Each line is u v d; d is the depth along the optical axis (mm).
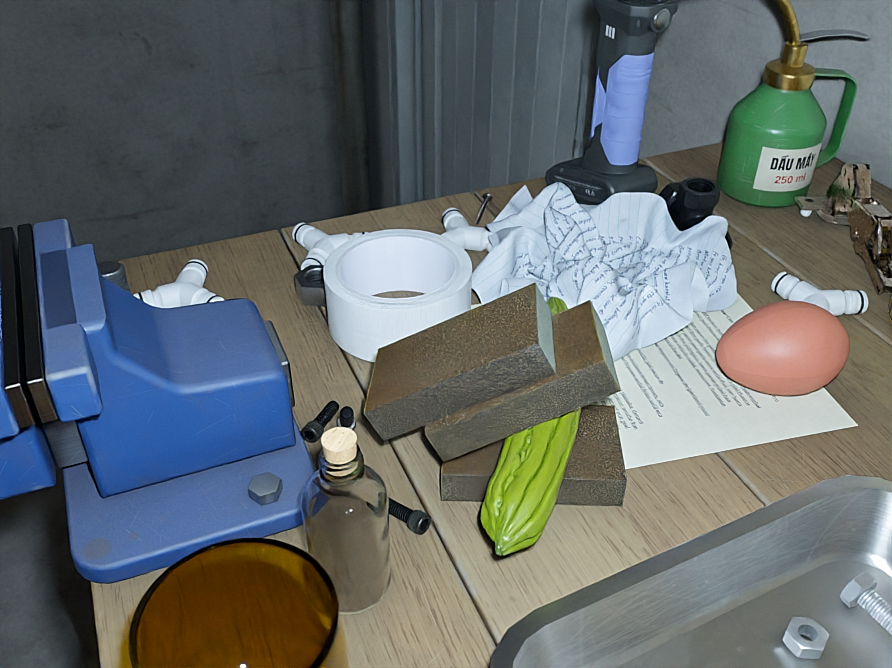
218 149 2135
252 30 2007
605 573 445
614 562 451
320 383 563
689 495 488
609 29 656
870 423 536
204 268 648
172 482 474
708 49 971
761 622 421
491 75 1668
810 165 733
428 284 638
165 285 620
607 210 669
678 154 834
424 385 445
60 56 1879
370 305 553
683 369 576
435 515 476
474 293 645
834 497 438
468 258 598
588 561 451
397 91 1983
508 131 1655
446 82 1884
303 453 492
